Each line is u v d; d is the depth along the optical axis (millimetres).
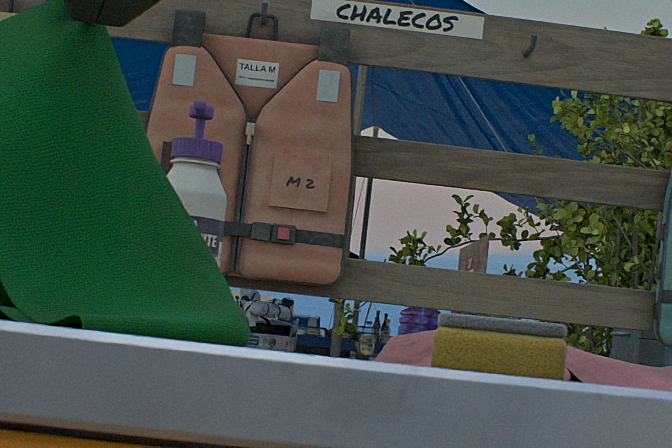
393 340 1195
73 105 837
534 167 3027
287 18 3021
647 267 7865
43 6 858
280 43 2984
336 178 2934
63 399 245
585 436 255
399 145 3014
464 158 3020
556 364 778
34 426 266
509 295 3005
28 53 838
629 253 7831
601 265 7765
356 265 2991
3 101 824
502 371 780
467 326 785
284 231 2896
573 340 7399
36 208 820
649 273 7166
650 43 3062
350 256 24420
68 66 836
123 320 760
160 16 3006
